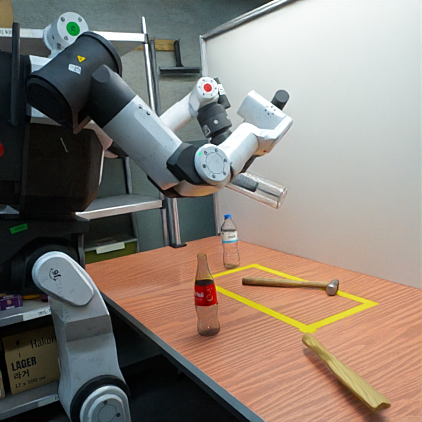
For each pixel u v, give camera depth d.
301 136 1.630
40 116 0.827
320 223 1.620
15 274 0.909
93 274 1.743
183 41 2.589
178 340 1.116
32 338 1.989
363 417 0.767
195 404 2.062
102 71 0.756
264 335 1.104
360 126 1.401
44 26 2.201
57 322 1.027
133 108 0.774
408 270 1.338
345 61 1.409
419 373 0.884
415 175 1.267
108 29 2.362
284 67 1.647
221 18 2.700
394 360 0.939
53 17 2.218
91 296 0.970
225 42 1.931
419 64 1.204
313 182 1.616
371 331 1.077
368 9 1.308
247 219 2.008
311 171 1.616
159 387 2.229
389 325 1.100
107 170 2.441
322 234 1.621
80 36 0.778
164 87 2.559
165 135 0.804
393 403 0.798
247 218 2.006
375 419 0.747
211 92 1.280
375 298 1.275
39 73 0.702
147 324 1.228
